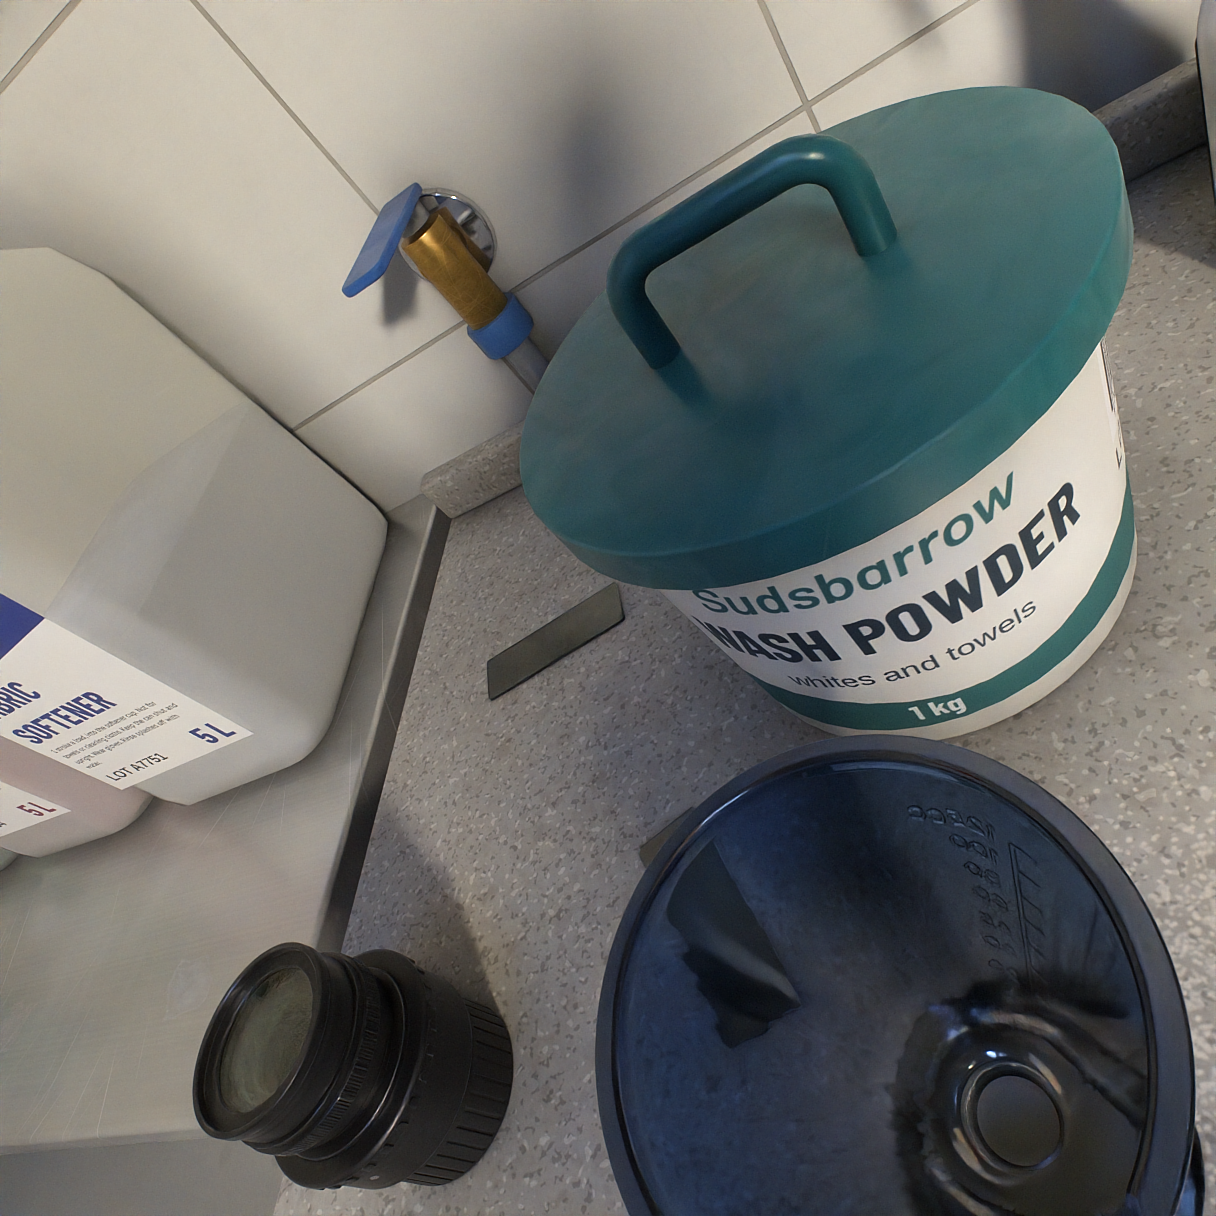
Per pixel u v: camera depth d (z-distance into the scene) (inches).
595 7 13.68
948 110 8.60
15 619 13.64
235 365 19.22
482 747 14.61
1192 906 7.66
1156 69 14.06
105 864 19.92
